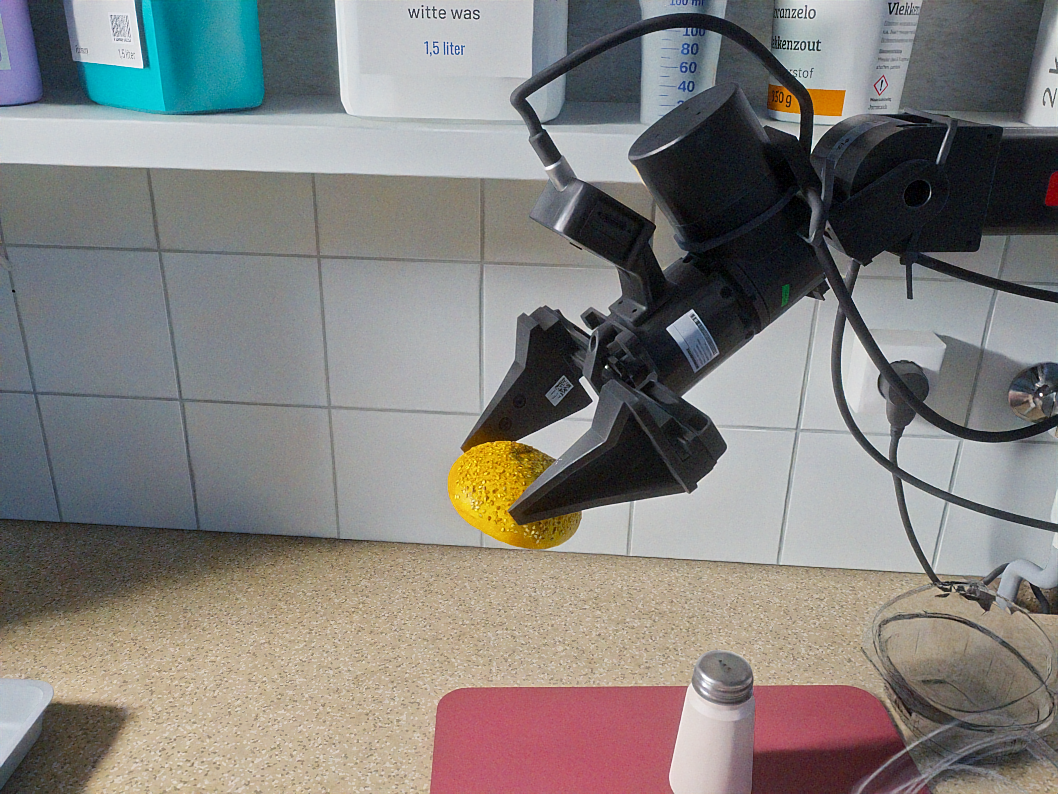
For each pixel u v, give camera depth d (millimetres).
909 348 782
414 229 820
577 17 748
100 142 597
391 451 909
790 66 625
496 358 861
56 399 918
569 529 458
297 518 949
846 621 840
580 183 413
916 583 898
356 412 895
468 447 502
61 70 799
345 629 817
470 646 798
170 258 850
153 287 862
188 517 959
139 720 709
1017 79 739
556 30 582
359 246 830
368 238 827
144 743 687
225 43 616
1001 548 895
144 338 884
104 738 691
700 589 883
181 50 598
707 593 877
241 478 936
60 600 850
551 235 812
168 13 587
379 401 889
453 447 902
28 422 931
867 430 858
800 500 893
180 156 596
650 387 450
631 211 419
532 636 812
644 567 916
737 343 464
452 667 772
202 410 909
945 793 655
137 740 690
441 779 656
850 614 850
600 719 715
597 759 676
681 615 844
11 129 598
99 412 919
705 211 442
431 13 573
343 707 726
